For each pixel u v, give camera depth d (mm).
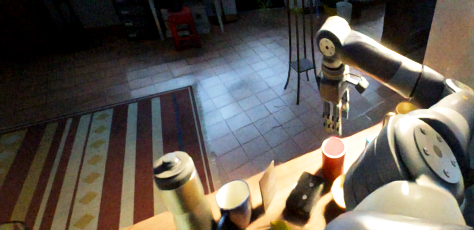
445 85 512
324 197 772
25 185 1734
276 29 4170
